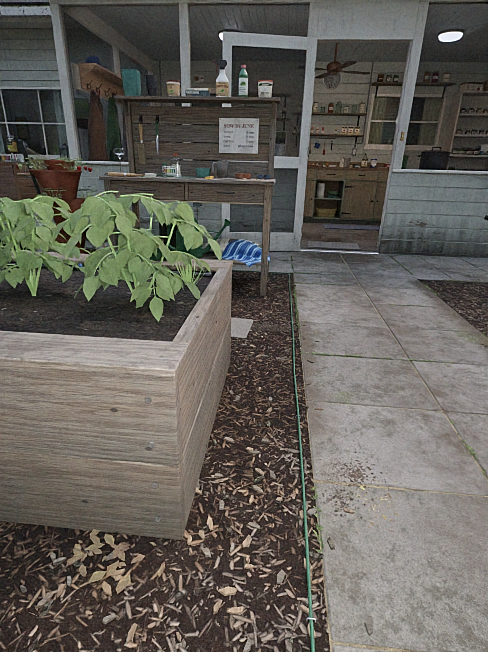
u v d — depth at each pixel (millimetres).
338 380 1767
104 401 851
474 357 2019
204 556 958
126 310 1209
